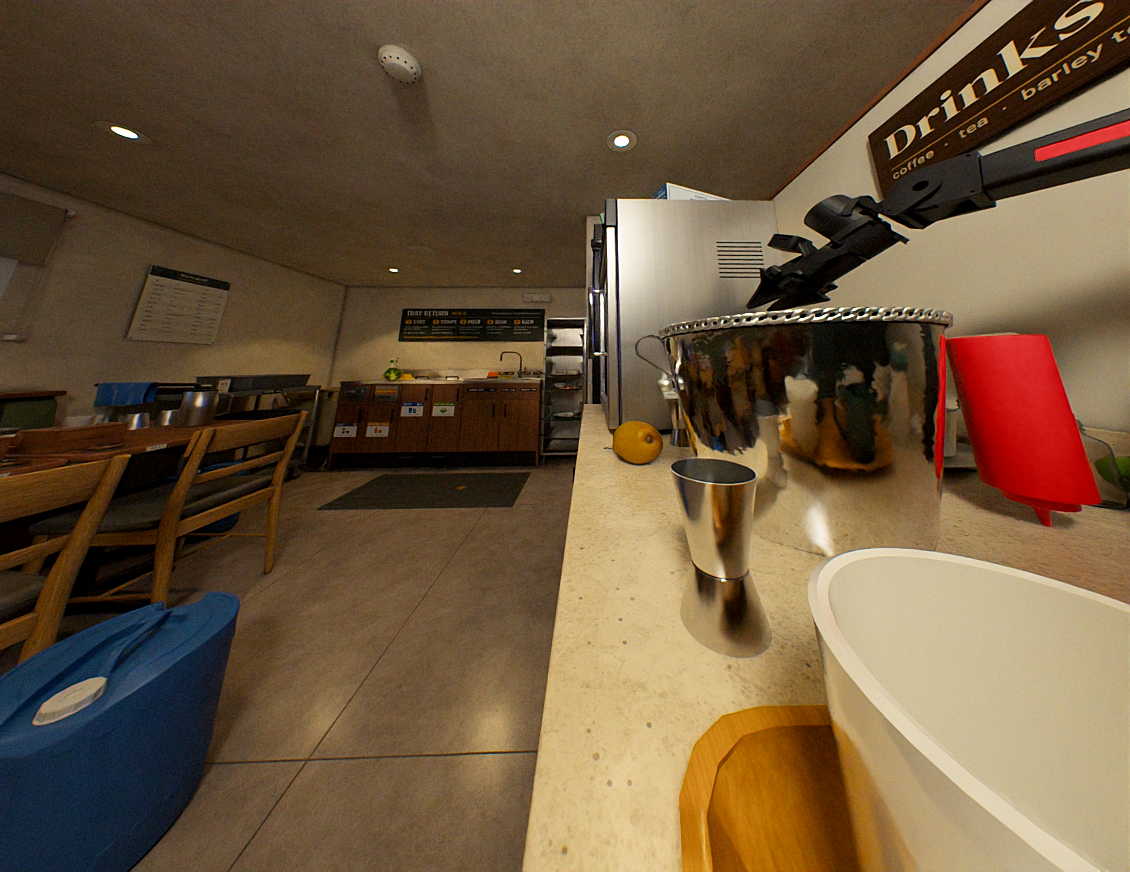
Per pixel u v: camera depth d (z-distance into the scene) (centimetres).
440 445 249.2
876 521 19.3
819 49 86.0
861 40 83.6
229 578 120.1
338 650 89.5
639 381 55.5
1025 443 23.3
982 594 8.1
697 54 87.3
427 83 96.0
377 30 80.8
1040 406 23.2
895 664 8.1
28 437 92.9
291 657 87.4
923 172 34.2
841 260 40.7
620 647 13.6
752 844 7.5
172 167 136.0
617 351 56.9
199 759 59.5
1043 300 41.9
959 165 31.8
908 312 19.7
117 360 174.1
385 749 66.4
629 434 38.1
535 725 70.7
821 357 20.2
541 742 10.2
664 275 60.3
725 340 23.4
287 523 162.0
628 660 13.0
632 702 11.4
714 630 13.7
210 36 82.1
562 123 112.0
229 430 109.1
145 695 52.7
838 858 7.5
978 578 8.2
